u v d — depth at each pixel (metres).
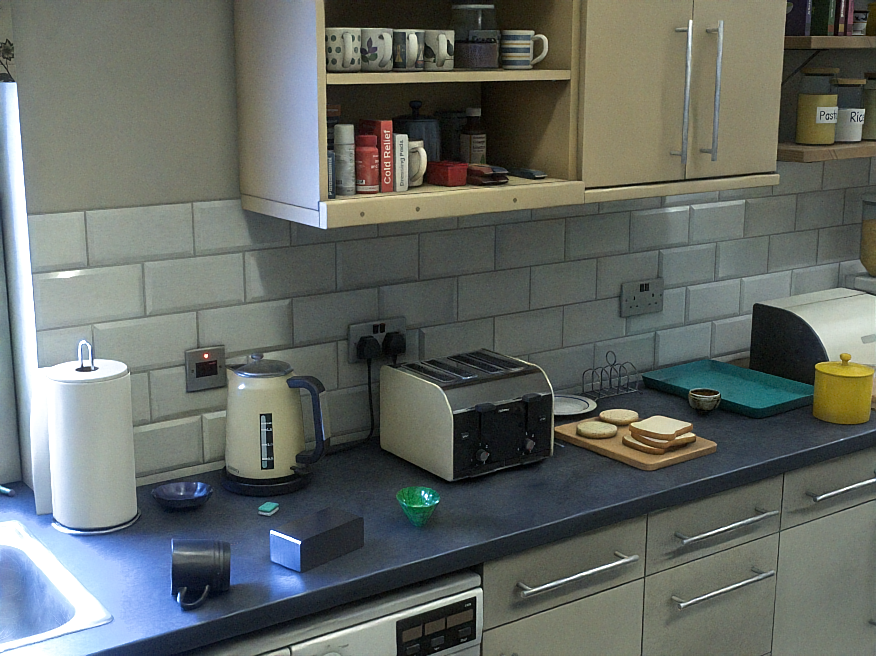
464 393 2.423
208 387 2.464
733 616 2.641
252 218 2.456
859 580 2.894
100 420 2.145
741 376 3.195
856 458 2.793
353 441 2.694
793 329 3.144
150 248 2.343
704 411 2.871
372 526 2.223
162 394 2.415
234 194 2.432
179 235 2.373
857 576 2.886
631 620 2.451
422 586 2.129
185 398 2.446
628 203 3.046
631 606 2.443
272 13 2.230
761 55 2.740
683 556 2.507
